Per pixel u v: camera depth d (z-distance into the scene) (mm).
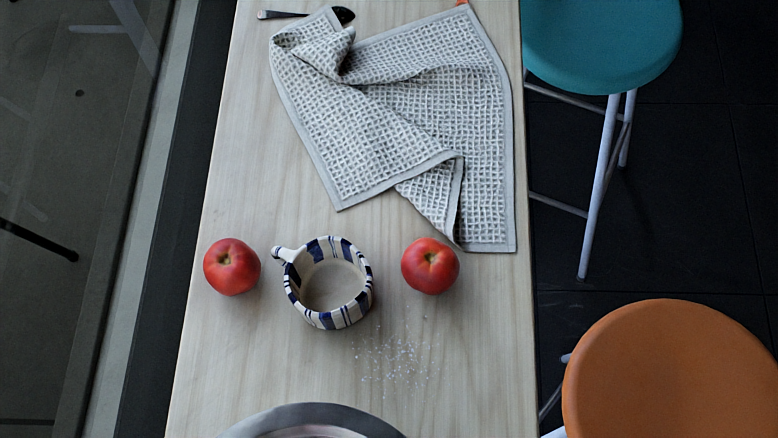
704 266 1931
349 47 928
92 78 2264
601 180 1578
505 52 955
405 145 886
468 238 842
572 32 1318
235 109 932
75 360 1398
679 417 1027
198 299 824
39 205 2080
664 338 1075
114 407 1377
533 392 767
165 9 1761
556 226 1996
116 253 1495
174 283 1431
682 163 2065
